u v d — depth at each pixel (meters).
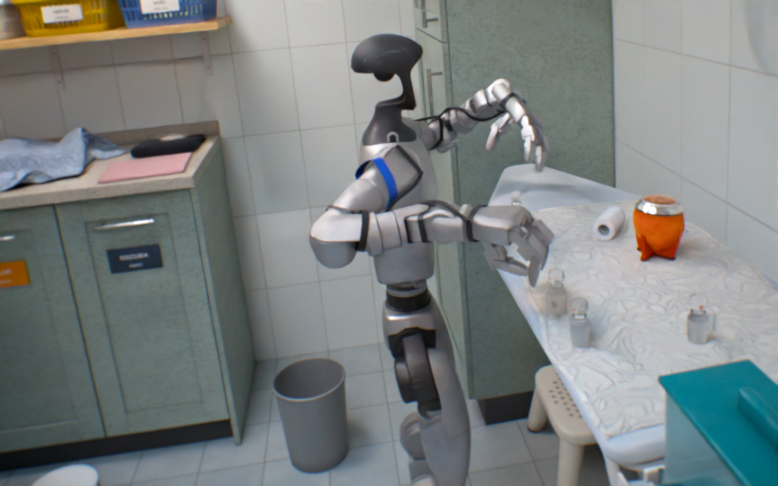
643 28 1.759
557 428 1.819
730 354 0.912
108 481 2.031
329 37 2.423
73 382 2.023
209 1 2.156
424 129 1.543
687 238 1.291
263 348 2.633
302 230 2.557
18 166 1.996
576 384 0.876
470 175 1.976
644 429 0.783
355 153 2.528
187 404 2.103
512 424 2.162
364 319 2.675
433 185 1.302
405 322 1.361
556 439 2.076
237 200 2.493
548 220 1.439
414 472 1.614
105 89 2.336
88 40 2.015
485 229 1.012
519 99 1.515
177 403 2.100
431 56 2.115
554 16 1.917
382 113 1.305
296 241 2.563
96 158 2.204
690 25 1.524
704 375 0.674
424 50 2.263
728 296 1.064
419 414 1.335
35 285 1.952
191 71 2.371
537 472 1.946
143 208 1.948
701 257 1.207
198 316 2.043
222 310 2.125
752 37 1.299
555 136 1.993
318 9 2.397
